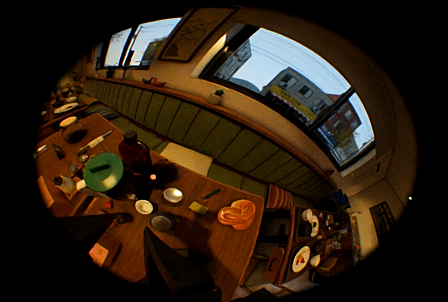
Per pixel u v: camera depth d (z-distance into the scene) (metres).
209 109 0.586
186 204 0.283
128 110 0.612
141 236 0.118
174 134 0.718
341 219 0.748
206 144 0.736
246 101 0.575
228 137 0.671
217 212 0.307
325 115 0.559
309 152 0.730
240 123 0.622
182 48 0.249
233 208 0.303
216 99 0.519
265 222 1.009
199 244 0.178
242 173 0.915
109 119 0.537
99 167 0.075
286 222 1.106
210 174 0.746
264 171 0.816
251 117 0.656
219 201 0.346
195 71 0.457
